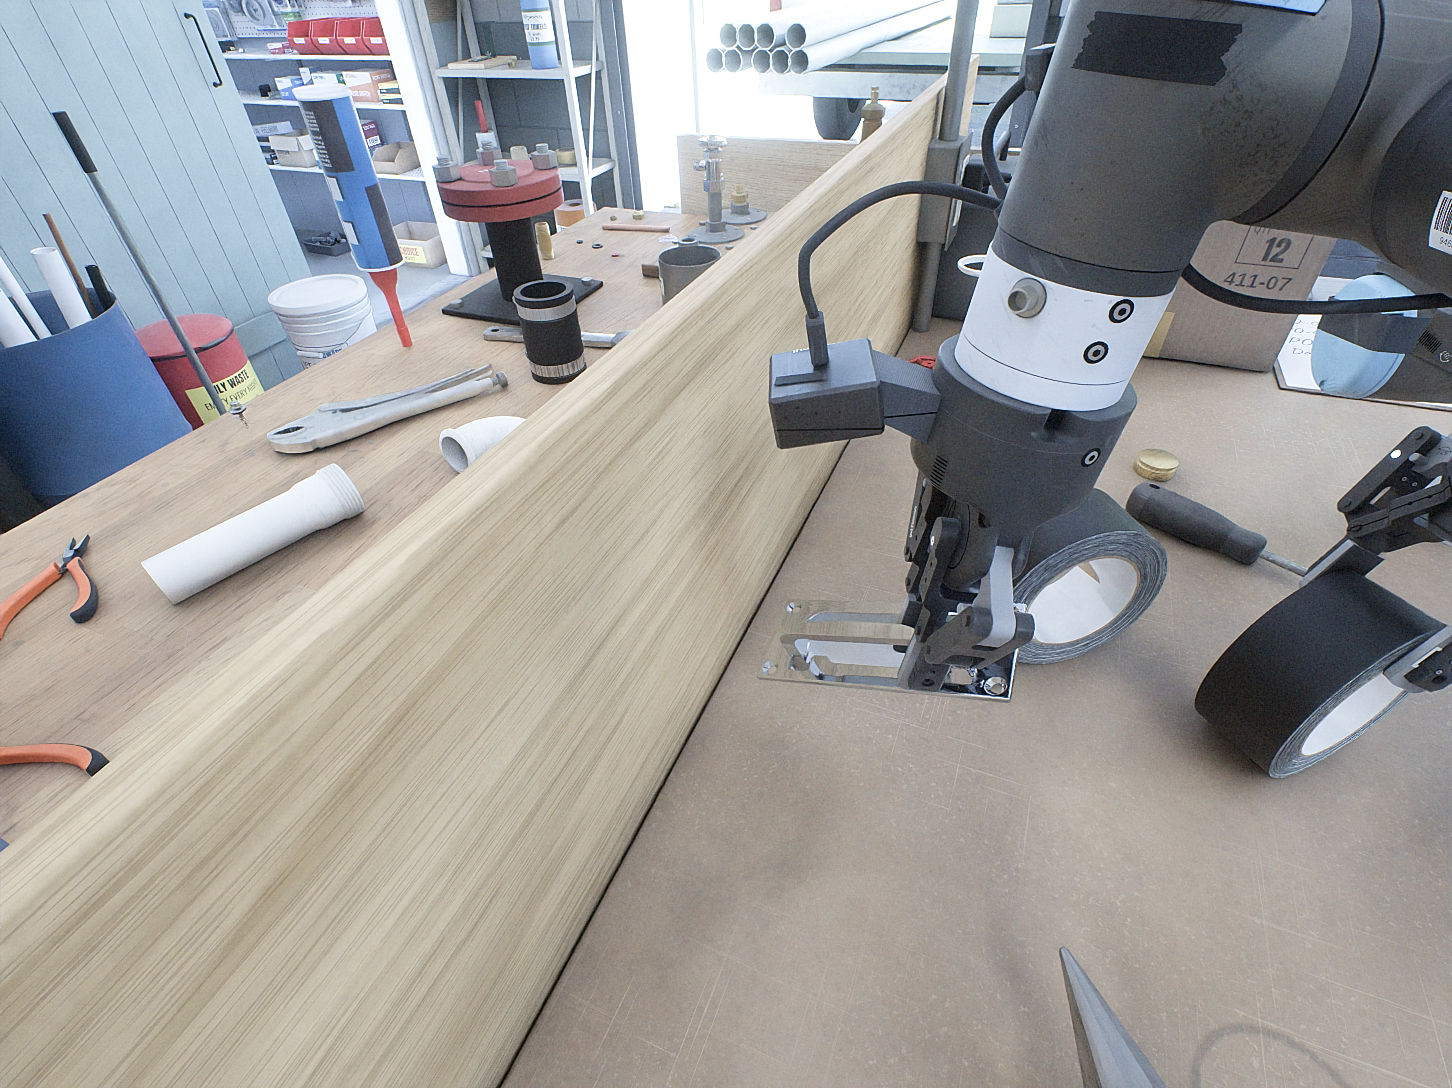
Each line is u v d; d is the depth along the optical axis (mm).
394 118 3698
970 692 369
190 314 2303
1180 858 403
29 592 557
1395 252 200
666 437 346
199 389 2205
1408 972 355
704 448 394
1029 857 407
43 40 1929
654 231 1219
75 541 611
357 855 215
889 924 382
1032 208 229
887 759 458
